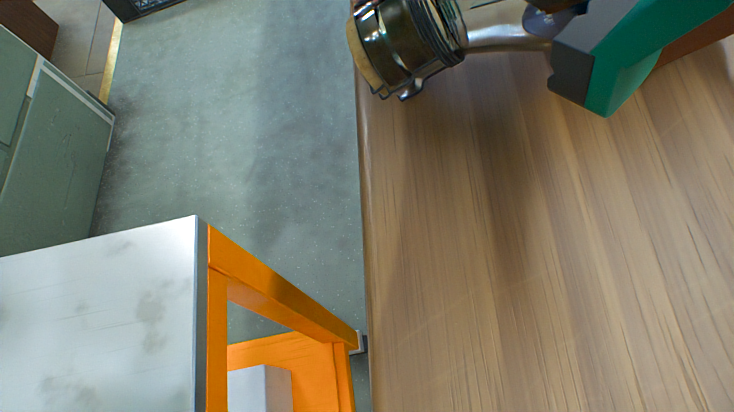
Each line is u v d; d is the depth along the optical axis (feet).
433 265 0.406
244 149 3.630
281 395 1.968
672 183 0.397
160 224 1.003
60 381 0.898
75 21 4.620
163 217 3.507
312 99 3.708
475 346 0.372
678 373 0.341
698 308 0.355
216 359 0.959
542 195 0.413
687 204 0.387
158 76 4.122
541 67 0.468
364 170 0.462
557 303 0.374
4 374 0.926
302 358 2.165
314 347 2.175
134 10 4.431
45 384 0.902
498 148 0.440
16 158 3.035
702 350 0.344
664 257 0.374
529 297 0.380
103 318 0.936
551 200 0.410
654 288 0.366
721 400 0.331
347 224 3.201
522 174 0.425
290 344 2.202
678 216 0.385
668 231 0.381
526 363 0.361
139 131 3.901
